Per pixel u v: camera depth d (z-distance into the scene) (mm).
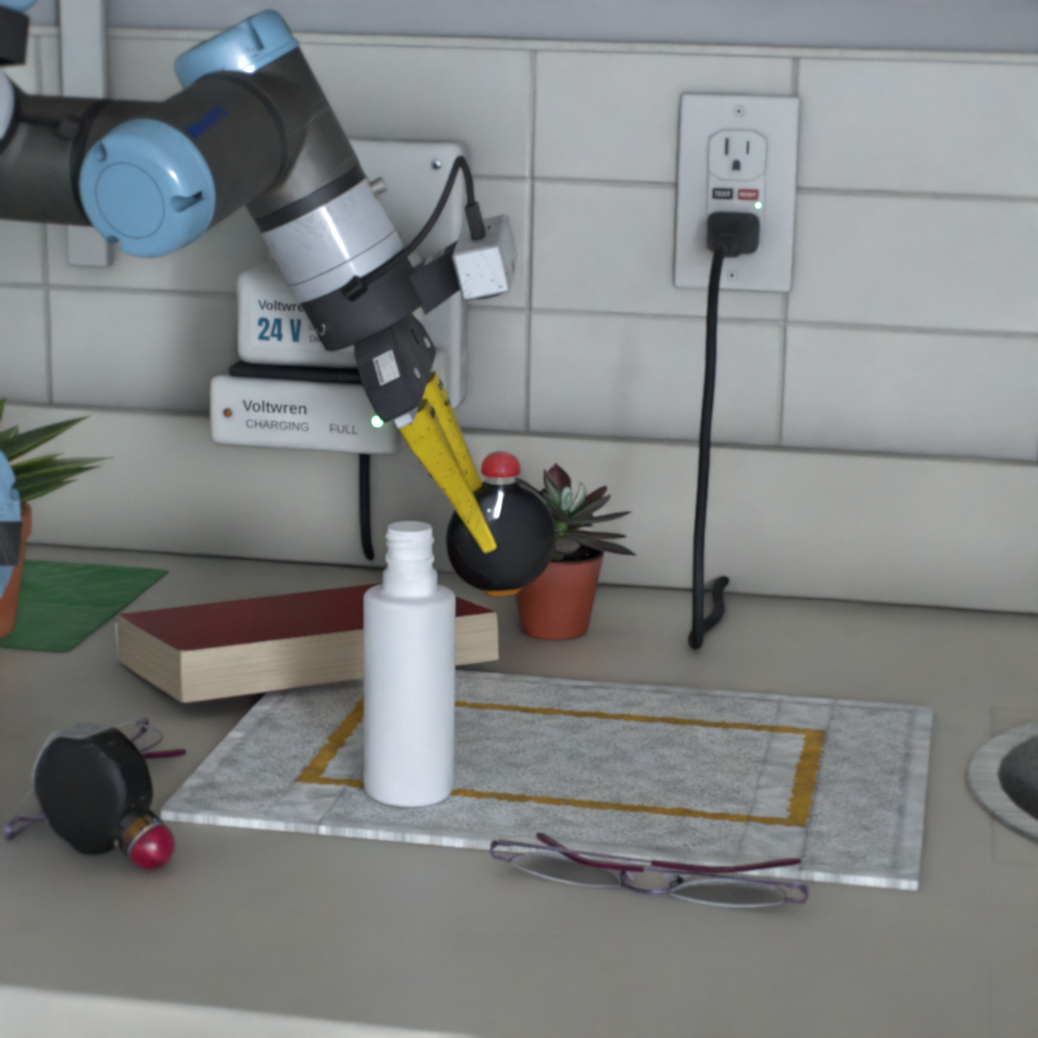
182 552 1481
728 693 1224
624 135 1384
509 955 921
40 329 1485
